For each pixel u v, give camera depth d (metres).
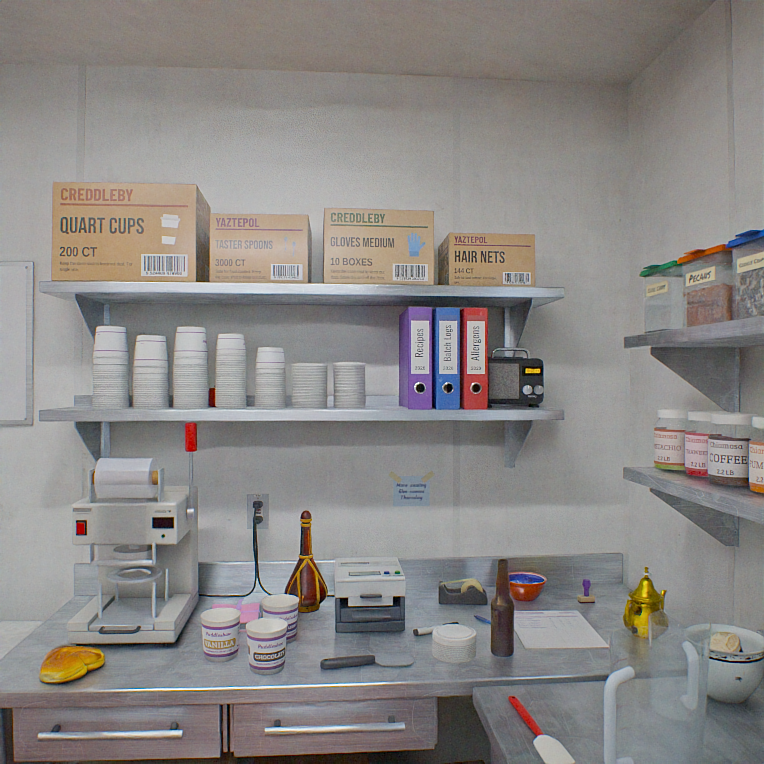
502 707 1.399
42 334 2.130
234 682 1.514
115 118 2.148
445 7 1.815
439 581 2.112
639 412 2.225
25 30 1.912
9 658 1.621
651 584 1.783
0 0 1.751
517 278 2.001
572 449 2.280
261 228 1.927
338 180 2.211
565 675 1.557
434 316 1.995
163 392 1.987
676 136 1.976
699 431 1.859
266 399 1.997
